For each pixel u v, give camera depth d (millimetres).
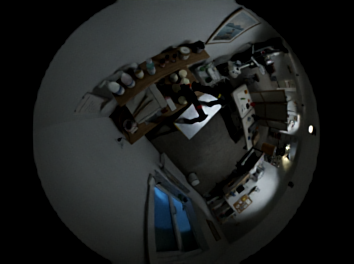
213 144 2361
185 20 182
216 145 2392
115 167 590
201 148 2313
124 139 1013
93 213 156
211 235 756
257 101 1570
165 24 190
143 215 449
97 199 252
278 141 4014
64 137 216
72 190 130
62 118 198
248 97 1476
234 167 2859
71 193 112
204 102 1179
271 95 986
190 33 327
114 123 974
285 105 729
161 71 507
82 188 205
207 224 1106
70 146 251
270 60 1110
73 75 120
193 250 348
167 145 2117
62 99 133
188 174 2450
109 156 598
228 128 2347
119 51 238
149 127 1088
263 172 1787
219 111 2165
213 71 1125
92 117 576
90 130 507
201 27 265
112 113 905
